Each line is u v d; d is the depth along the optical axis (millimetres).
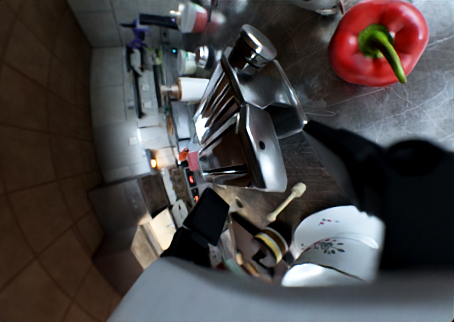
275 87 148
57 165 737
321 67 110
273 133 107
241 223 423
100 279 692
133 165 2021
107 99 1736
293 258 209
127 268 957
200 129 269
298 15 101
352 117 96
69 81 954
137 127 2067
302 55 124
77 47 982
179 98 309
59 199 662
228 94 144
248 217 366
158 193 2079
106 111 1739
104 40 1422
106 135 1750
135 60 1976
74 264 510
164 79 1599
